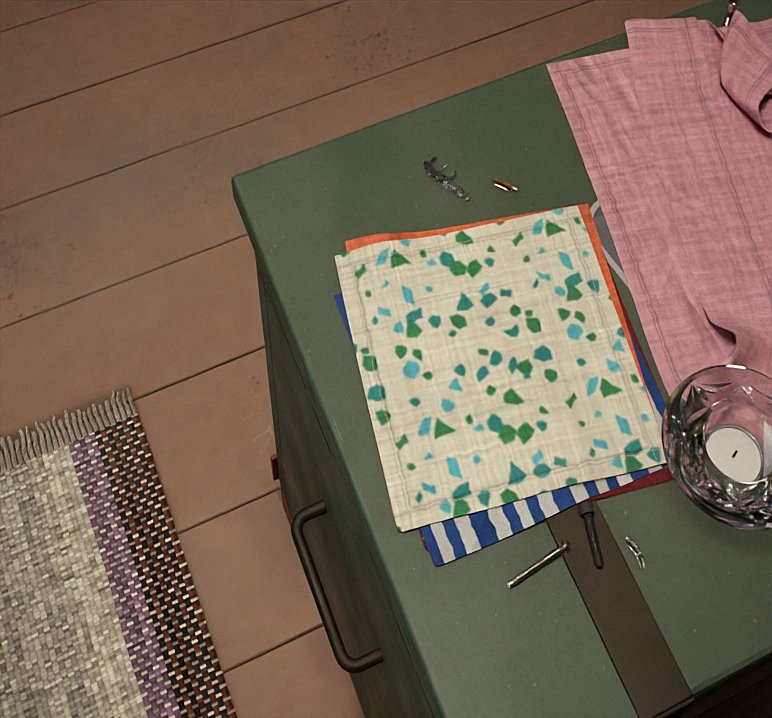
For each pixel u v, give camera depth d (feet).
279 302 2.448
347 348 2.387
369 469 2.254
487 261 2.488
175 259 4.487
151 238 4.533
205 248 4.519
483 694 2.046
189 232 4.553
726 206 2.583
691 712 2.224
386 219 2.553
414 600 2.127
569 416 2.303
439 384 2.335
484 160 2.644
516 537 2.194
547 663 2.077
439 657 2.076
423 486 2.223
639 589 2.143
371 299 2.428
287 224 2.537
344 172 2.614
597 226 2.559
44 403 4.160
